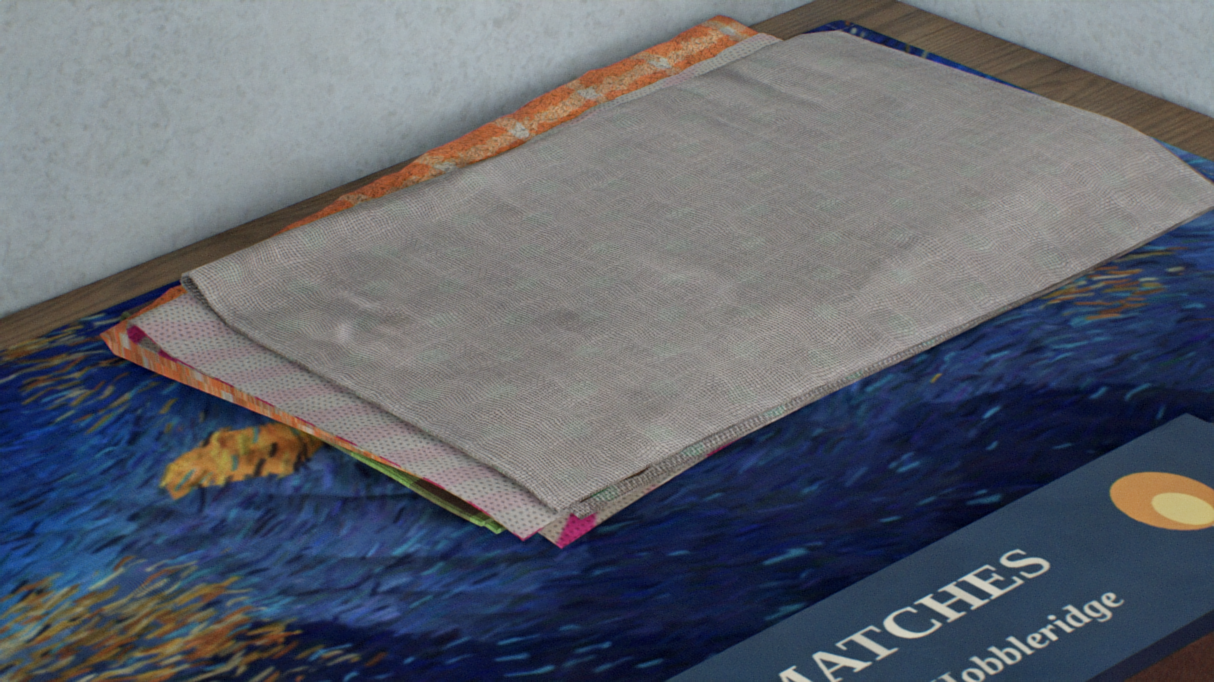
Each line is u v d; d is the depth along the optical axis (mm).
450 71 1020
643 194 948
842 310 884
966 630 724
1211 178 966
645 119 989
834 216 927
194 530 833
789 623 731
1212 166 972
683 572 803
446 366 868
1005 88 999
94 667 783
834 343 873
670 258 913
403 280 911
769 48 1030
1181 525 755
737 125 983
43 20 925
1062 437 846
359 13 992
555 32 1041
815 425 859
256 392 869
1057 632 721
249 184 987
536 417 842
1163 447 785
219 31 963
